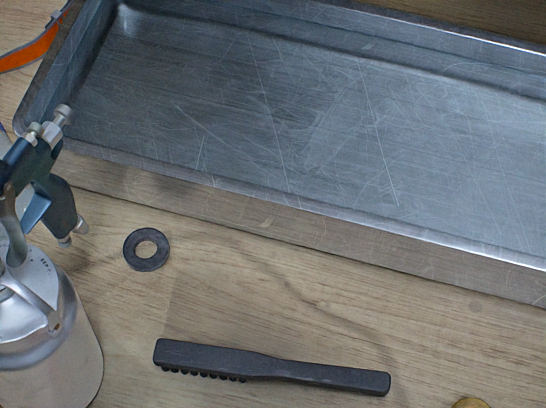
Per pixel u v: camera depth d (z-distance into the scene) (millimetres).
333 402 853
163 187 902
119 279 913
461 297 894
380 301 895
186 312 895
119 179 914
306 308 894
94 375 837
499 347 871
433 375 861
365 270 910
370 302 895
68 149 879
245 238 928
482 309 888
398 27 941
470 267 859
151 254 924
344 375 839
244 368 845
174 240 930
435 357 869
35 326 727
